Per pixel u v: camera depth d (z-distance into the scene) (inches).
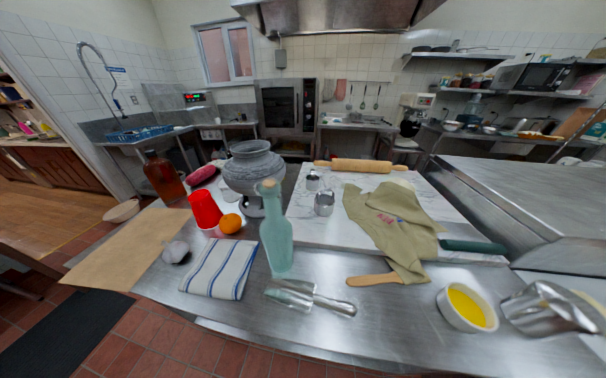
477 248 12.61
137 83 71.46
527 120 60.42
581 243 9.79
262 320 10.26
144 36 70.85
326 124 71.26
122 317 34.96
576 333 7.01
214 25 75.90
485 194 15.88
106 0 55.11
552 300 7.62
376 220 17.06
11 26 36.87
